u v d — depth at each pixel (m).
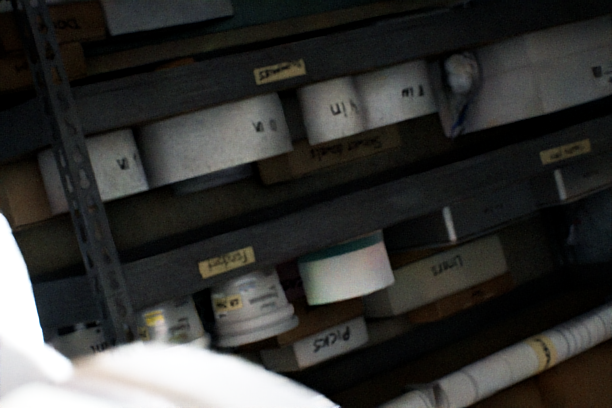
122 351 1.973
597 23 2.828
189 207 2.647
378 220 2.317
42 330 2.264
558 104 2.697
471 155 3.134
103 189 2.086
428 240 2.585
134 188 2.114
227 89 2.159
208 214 2.672
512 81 2.704
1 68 2.267
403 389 2.288
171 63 2.755
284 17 2.907
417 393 2.248
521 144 2.565
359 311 2.644
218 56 2.957
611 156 2.869
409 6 3.132
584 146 2.676
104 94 2.018
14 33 2.268
